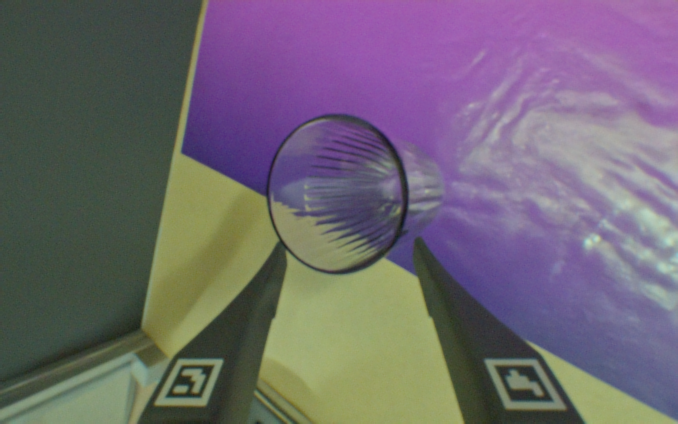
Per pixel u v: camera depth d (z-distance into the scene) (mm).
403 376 303
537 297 242
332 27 310
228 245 409
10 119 299
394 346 305
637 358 216
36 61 297
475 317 116
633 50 205
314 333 351
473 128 255
